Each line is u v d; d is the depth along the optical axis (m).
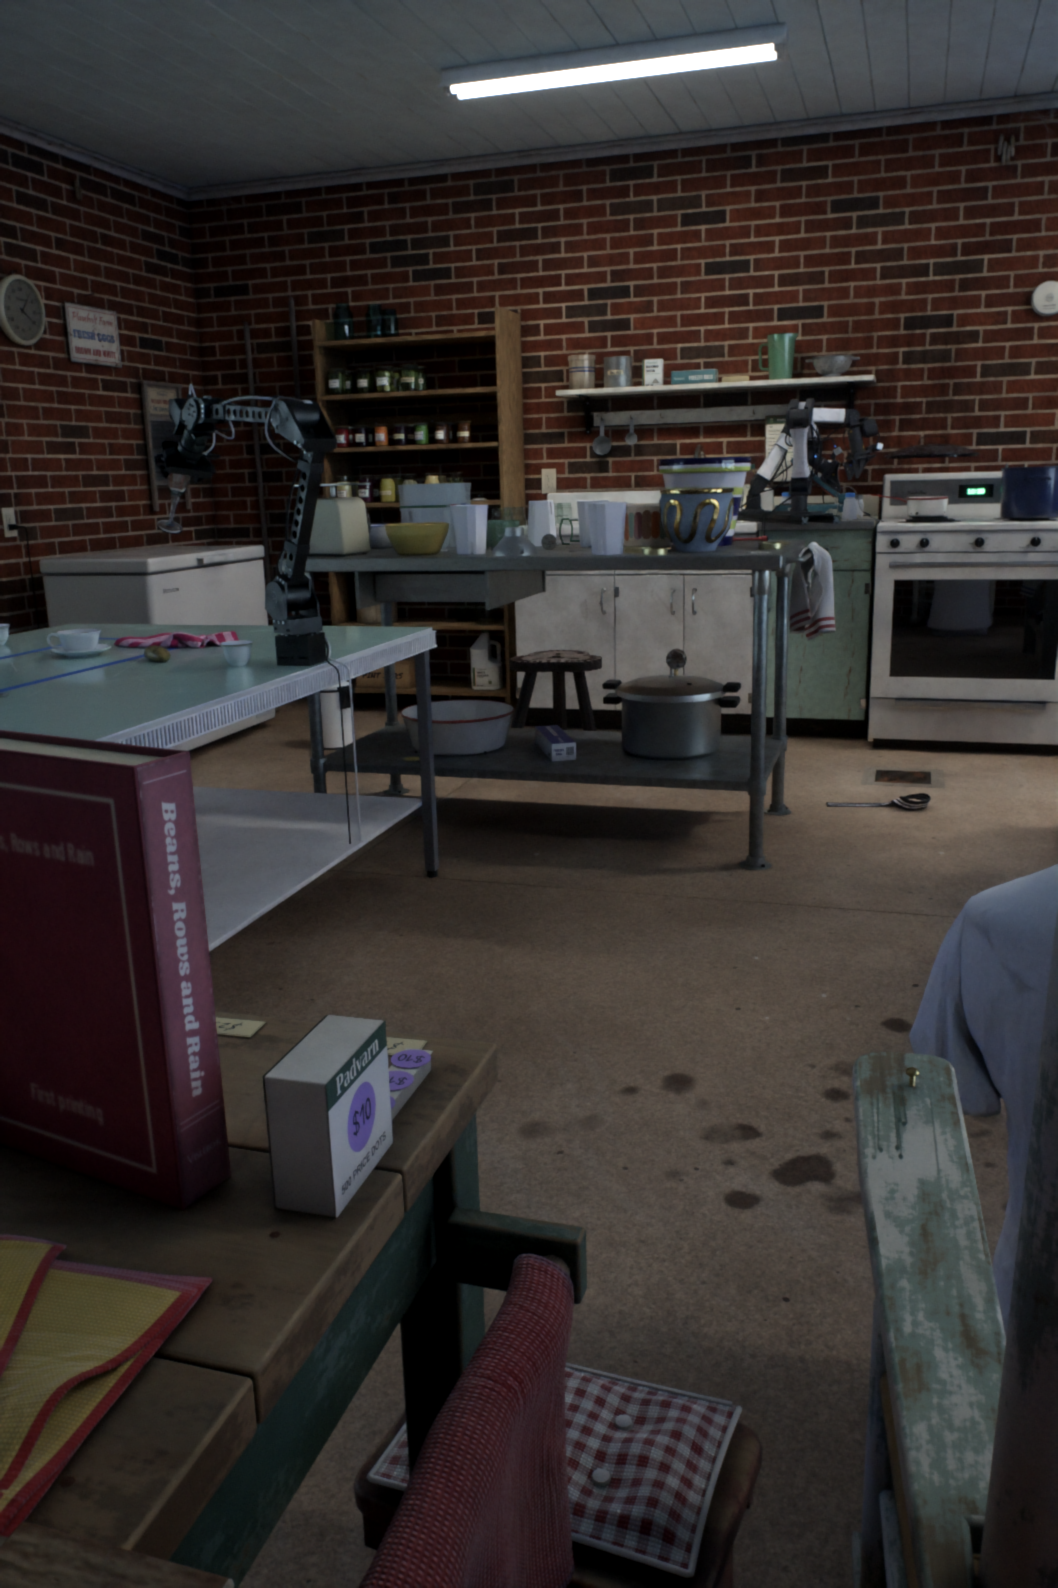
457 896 3.386
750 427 5.549
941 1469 0.588
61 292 5.233
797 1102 2.233
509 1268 0.753
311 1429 0.625
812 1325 1.650
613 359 5.488
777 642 3.980
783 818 4.055
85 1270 0.569
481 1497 0.568
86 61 4.209
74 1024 0.636
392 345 5.770
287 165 5.659
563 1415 0.701
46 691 2.495
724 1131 2.142
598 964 2.888
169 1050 0.607
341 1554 1.318
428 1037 0.816
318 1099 0.603
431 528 3.661
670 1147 2.096
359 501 3.802
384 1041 0.669
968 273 5.136
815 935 3.030
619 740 4.106
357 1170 0.641
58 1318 0.537
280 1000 2.736
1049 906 1.250
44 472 5.191
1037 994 1.250
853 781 4.509
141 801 0.574
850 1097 2.245
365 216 5.835
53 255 5.173
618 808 4.233
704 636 5.247
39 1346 0.520
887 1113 0.913
